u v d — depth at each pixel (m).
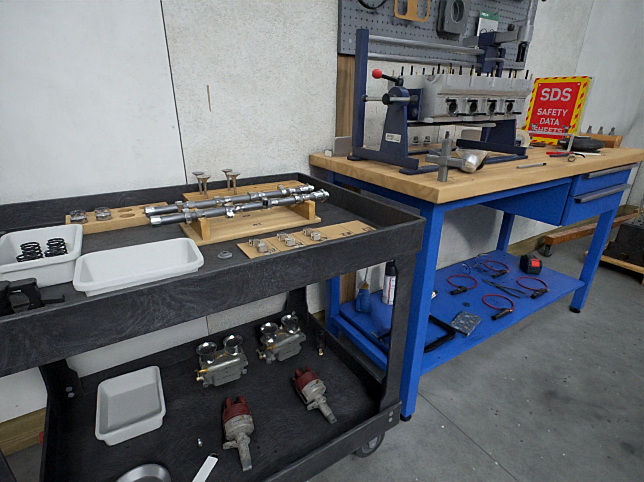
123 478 0.894
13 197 0.948
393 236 0.806
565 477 1.124
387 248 0.809
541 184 1.273
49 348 0.493
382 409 1.055
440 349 1.383
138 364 1.246
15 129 0.905
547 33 1.963
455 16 1.541
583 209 1.505
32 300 0.566
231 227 0.930
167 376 1.259
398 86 1.035
